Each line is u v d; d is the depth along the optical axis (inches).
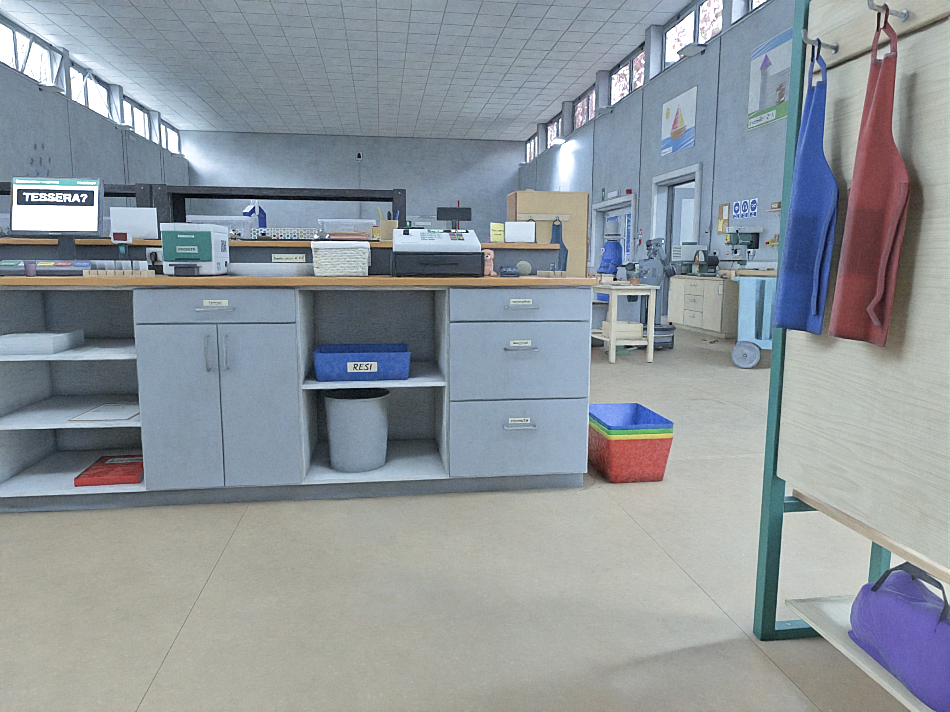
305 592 77.78
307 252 122.03
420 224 938.96
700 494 111.46
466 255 105.86
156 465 101.53
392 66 592.69
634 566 84.88
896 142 49.85
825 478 58.44
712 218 400.80
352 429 108.35
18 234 104.44
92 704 57.97
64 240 109.16
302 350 105.66
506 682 61.31
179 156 829.88
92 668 63.09
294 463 104.53
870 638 58.61
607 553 88.64
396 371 107.65
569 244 311.93
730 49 377.48
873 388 52.56
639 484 116.34
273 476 104.34
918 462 48.24
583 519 100.34
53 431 120.45
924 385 47.61
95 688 60.14
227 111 774.26
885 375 51.29
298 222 922.91
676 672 62.94
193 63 586.67
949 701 50.09
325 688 60.31
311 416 117.43
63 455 118.69
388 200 189.85
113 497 103.75
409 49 544.96
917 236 48.03
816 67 57.75
